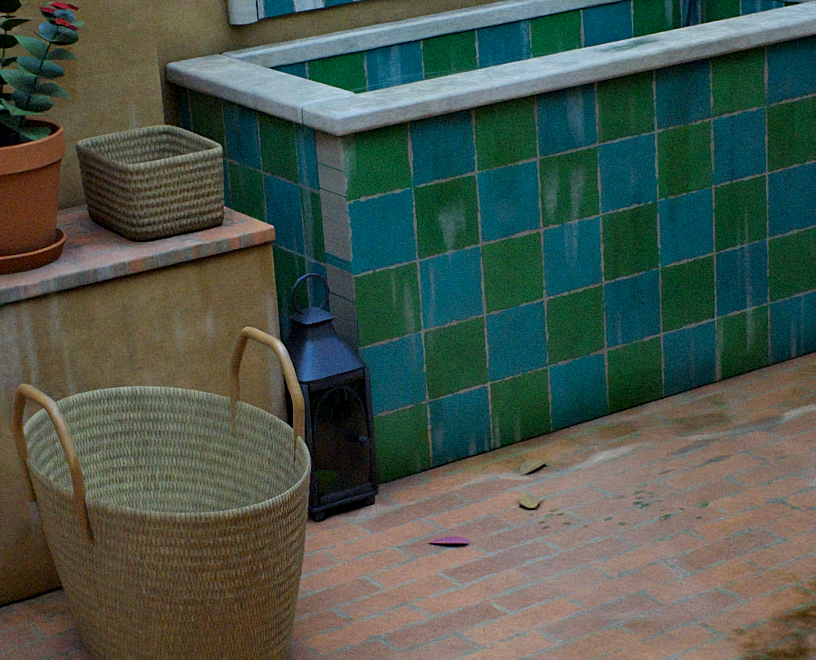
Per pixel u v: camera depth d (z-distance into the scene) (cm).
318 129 280.4
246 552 226.8
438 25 333.3
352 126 277.2
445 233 290.9
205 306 271.5
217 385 275.2
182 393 259.2
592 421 312.3
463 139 288.8
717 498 283.6
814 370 326.0
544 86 291.9
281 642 237.8
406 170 285.1
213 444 258.0
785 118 318.4
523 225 297.5
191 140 279.5
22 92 257.2
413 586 264.6
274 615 233.6
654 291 313.0
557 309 304.3
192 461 260.3
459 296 294.6
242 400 277.7
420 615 257.0
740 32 308.2
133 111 289.8
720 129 312.3
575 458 299.6
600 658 244.0
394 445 294.8
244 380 277.1
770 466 292.5
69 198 287.9
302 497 231.3
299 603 262.2
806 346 332.0
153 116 291.6
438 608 258.5
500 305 298.7
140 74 289.1
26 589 267.6
